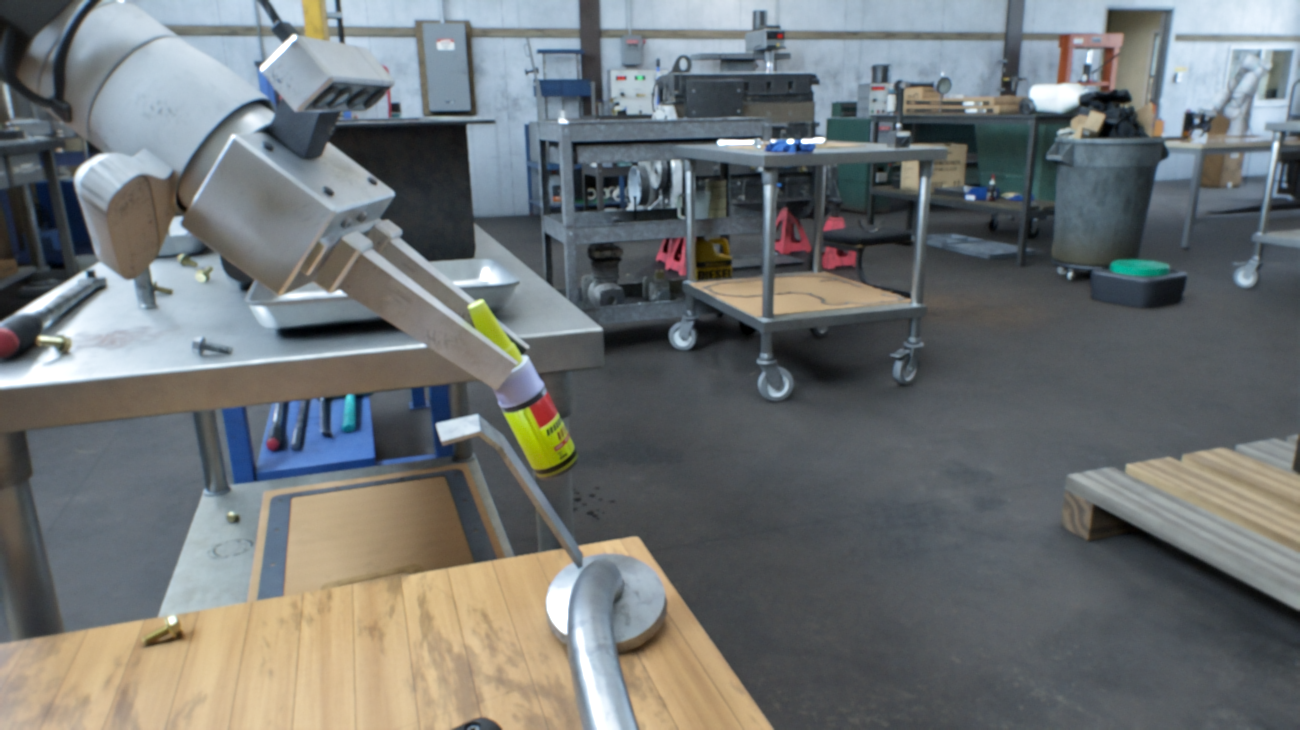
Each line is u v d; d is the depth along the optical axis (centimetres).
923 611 184.6
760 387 314.3
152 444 286.9
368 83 45.3
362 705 61.2
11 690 63.5
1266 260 572.4
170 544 219.6
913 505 233.3
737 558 207.7
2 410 74.0
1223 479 217.0
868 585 195.0
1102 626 178.2
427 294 46.2
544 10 850.2
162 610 139.4
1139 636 174.6
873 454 267.7
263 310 84.7
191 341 86.6
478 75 846.9
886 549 210.6
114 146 43.3
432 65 818.2
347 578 146.9
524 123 872.1
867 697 158.2
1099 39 1004.2
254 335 88.5
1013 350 376.6
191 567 152.5
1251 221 752.6
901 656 169.7
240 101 43.9
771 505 234.9
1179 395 315.7
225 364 78.7
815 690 160.3
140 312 99.9
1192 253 603.2
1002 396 318.2
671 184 531.5
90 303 105.3
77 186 39.3
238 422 201.0
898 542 213.8
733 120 374.1
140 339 87.8
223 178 42.2
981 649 171.4
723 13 905.6
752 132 378.2
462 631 69.6
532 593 74.9
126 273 45.5
